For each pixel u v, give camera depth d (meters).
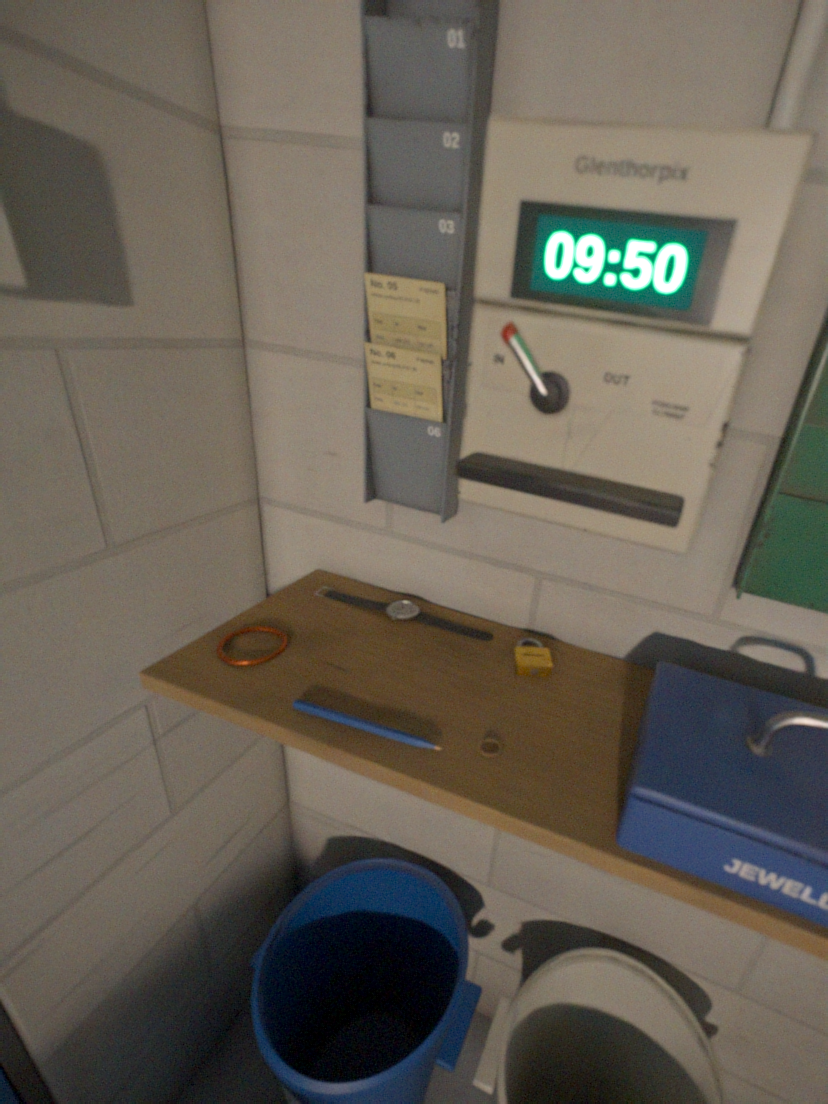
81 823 0.591
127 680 0.596
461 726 0.495
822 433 0.439
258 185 0.548
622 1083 0.865
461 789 0.431
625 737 0.510
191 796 0.738
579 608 0.622
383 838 0.930
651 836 0.386
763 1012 0.790
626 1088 0.860
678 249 0.332
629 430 0.387
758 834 0.355
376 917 0.928
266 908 1.002
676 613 0.586
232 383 0.624
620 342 0.365
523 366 0.376
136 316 0.504
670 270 0.338
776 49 0.388
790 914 0.373
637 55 0.413
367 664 0.557
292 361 0.616
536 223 0.352
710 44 0.398
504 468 0.393
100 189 0.454
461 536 0.635
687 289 0.339
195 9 0.491
